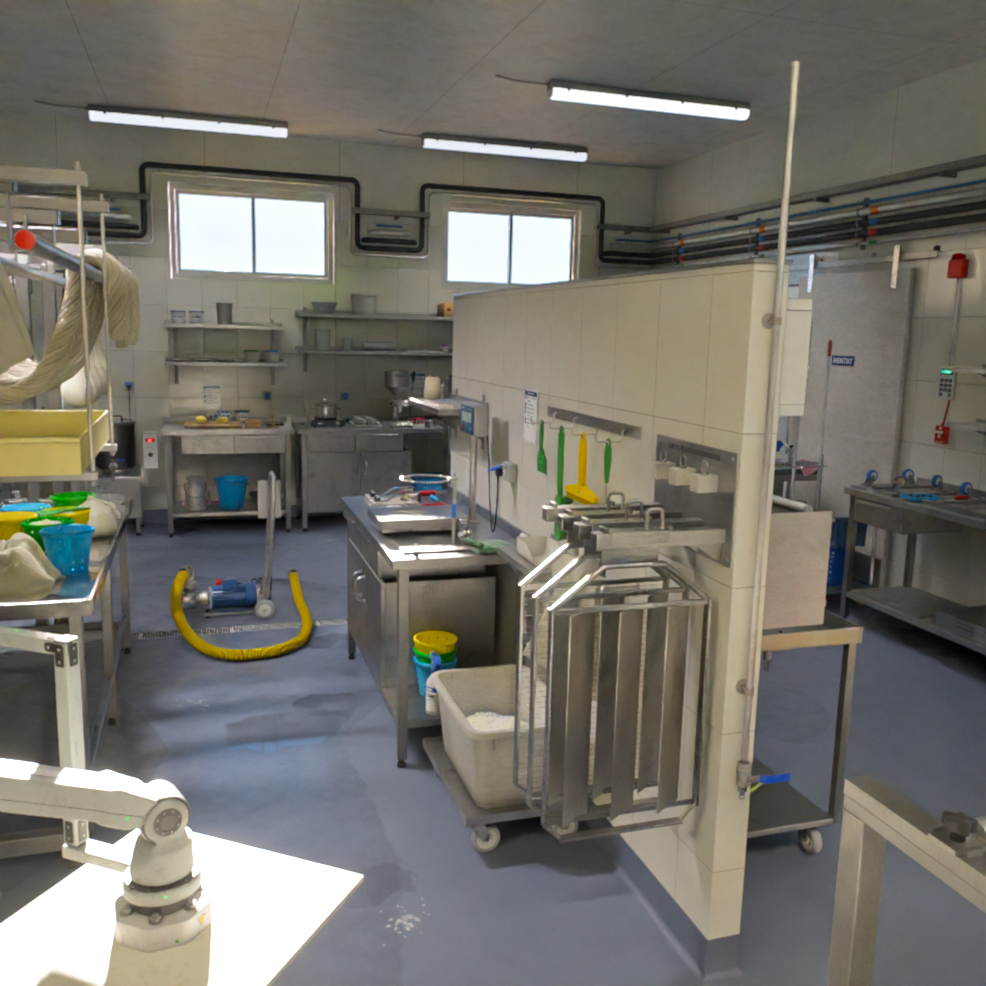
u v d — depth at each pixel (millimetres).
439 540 3855
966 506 4905
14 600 3033
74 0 4766
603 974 2556
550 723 2314
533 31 5069
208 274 8052
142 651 4981
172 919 1632
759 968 2597
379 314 8498
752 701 2444
